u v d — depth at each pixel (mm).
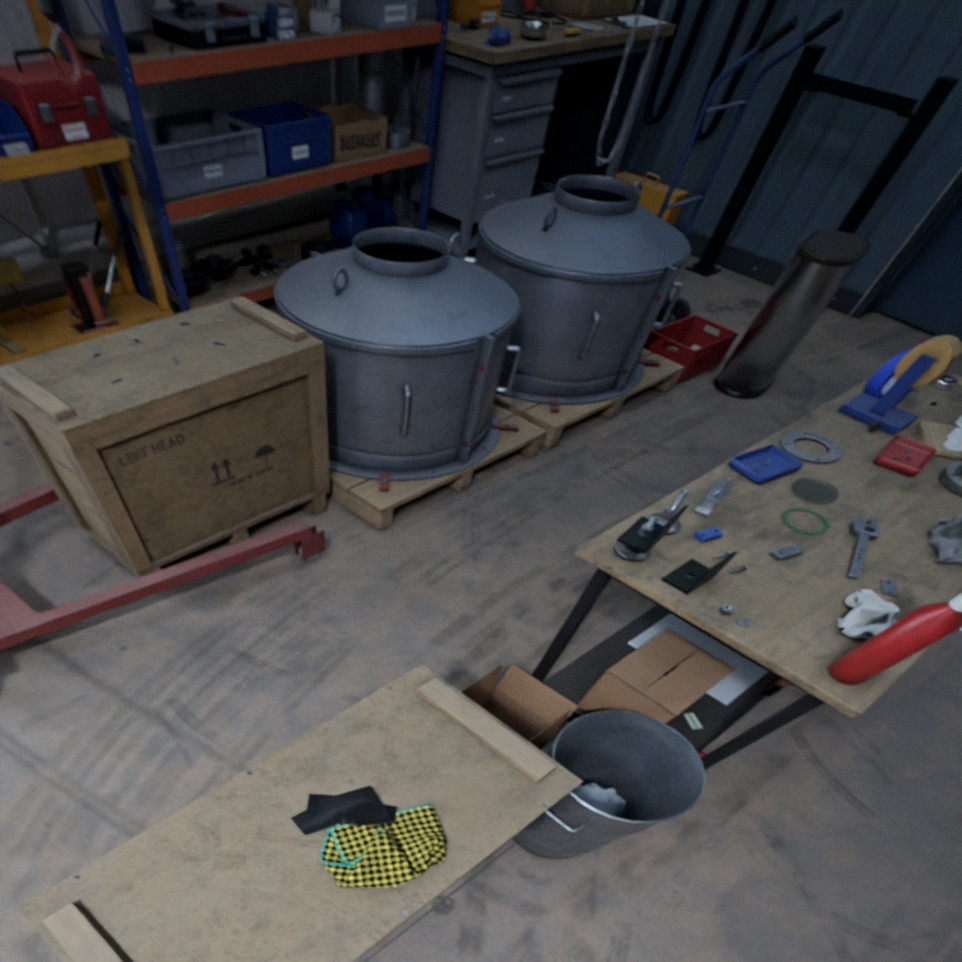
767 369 2689
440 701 1065
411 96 2721
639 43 2818
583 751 1505
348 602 2067
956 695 1983
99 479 1598
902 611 1092
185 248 2839
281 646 1959
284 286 1917
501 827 971
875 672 951
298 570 2133
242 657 1929
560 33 2633
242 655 1933
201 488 1856
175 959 850
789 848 1681
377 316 1792
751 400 2821
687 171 3343
